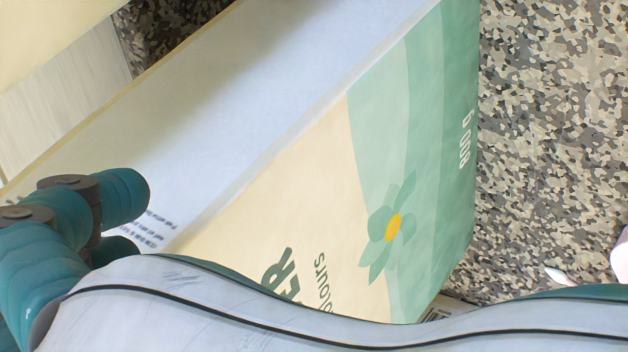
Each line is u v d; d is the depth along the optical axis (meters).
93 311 0.112
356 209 0.319
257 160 0.264
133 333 0.107
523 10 0.337
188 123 0.279
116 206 0.193
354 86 0.287
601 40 0.322
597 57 0.329
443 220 0.398
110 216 0.193
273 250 0.281
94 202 0.187
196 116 0.281
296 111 0.278
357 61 0.294
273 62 0.298
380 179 0.327
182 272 0.113
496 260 0.447
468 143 0.390
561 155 0.373
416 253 0.385
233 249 0.262
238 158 0.265
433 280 0.418
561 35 0.333
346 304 0.342
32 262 0.138
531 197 0.402
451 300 0.490
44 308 0.123
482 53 0.365
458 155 0.385
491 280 0.461
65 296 0.119
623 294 0.092
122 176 0.199
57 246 0.144
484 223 0.434
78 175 0.193
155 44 0.394
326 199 0.298
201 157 0.267
